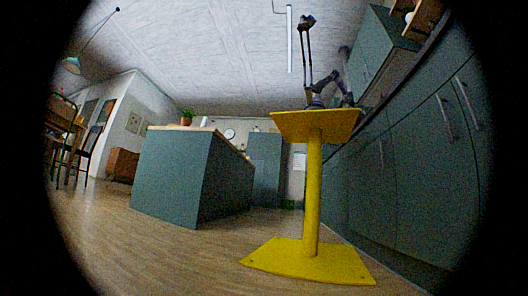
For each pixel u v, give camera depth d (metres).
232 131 5.473
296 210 4.072
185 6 1.918
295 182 4.693
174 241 0.774
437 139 0.372
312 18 0.835
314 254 0.808
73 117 0.868
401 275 0.452
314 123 1.002
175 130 1.424
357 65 1.572
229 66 3.319
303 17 0.840
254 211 2.970
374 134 0.831
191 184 1.226
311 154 1.012
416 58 0.426
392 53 0.932
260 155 4.475
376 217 0.709
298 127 1.089
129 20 1.945
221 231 1.218
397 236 0.508
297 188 4.628
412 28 0.765
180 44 2.700
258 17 2.160
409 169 0.512
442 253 0.260
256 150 4.538
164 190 1.235
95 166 2.488
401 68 1.034
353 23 1.993
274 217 2.445
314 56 2.817
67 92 3.988
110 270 0.299
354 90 1.699
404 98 0.553
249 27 2.354
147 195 1.238
